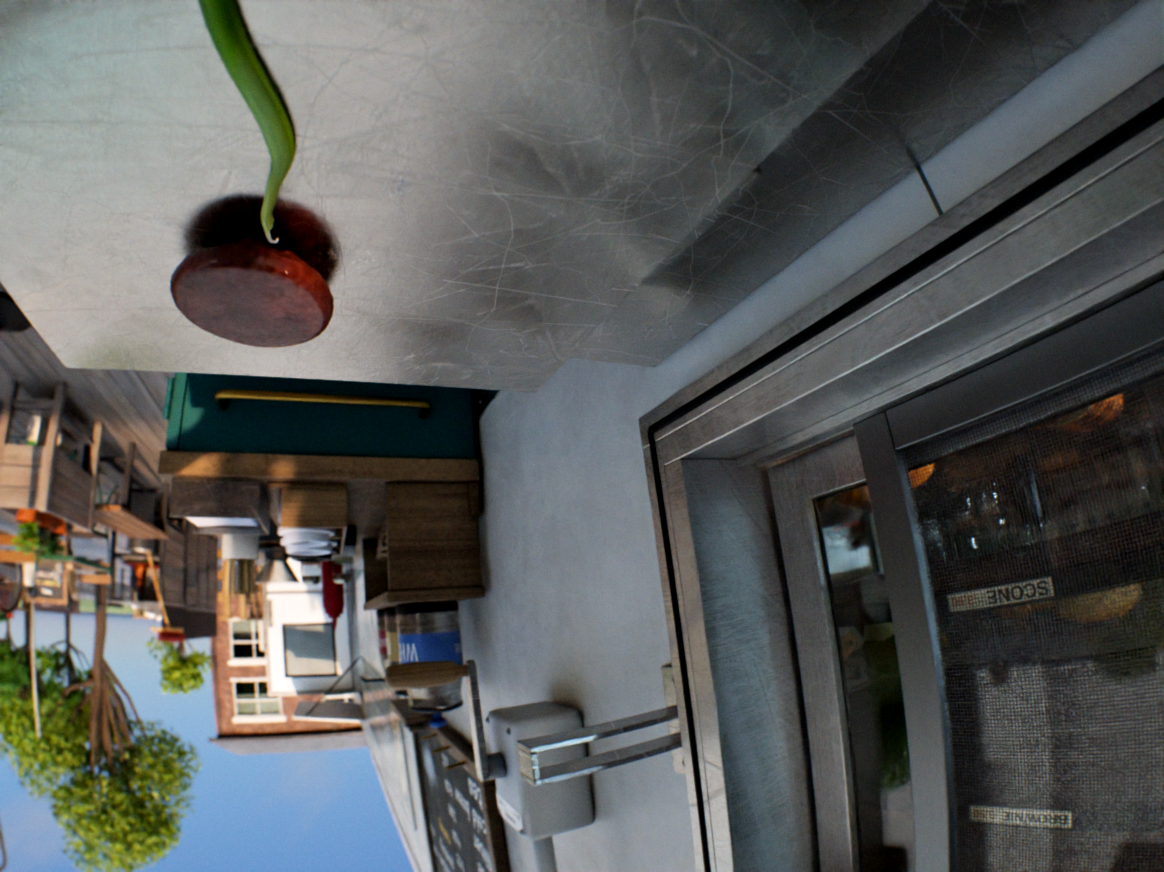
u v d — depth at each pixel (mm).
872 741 415
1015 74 152
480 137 148
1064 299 152
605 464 469
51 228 130
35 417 1829
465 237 193
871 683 626
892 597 224
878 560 717
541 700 584
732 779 251
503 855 692
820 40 122
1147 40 108
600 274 229
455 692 724
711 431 277
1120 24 116
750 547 304
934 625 208
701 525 293
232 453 627
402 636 727
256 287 171
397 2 101
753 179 205
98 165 116
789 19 116
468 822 857
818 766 268
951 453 224
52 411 1813
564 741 293
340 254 189
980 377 192
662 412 317
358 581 3876
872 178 217
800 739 279
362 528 1068
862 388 223
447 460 767
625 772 417
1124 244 117
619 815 422
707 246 261
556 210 186
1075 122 143
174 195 139
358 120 133
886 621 332
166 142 119
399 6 102
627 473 437
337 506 697
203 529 705
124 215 139
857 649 2759
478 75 127
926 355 193
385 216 174
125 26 81
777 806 257
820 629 280
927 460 232
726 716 262
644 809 388
